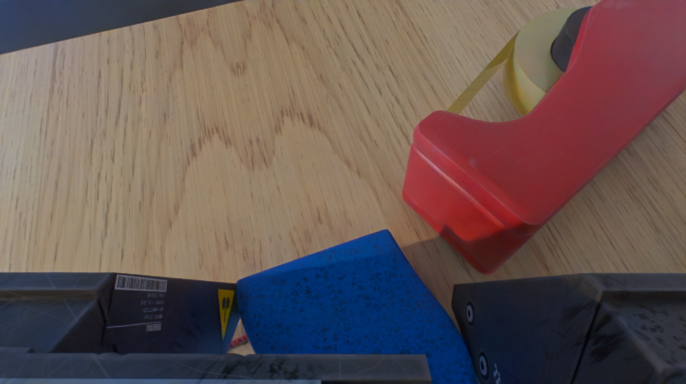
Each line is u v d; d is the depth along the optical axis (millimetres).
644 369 56
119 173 207
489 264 156
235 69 238
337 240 183
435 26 248
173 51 248
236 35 252
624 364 60
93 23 906
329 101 223
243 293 144
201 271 179
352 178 199
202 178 203
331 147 208
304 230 187
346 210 190
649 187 189
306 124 216
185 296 102
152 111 226
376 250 149
